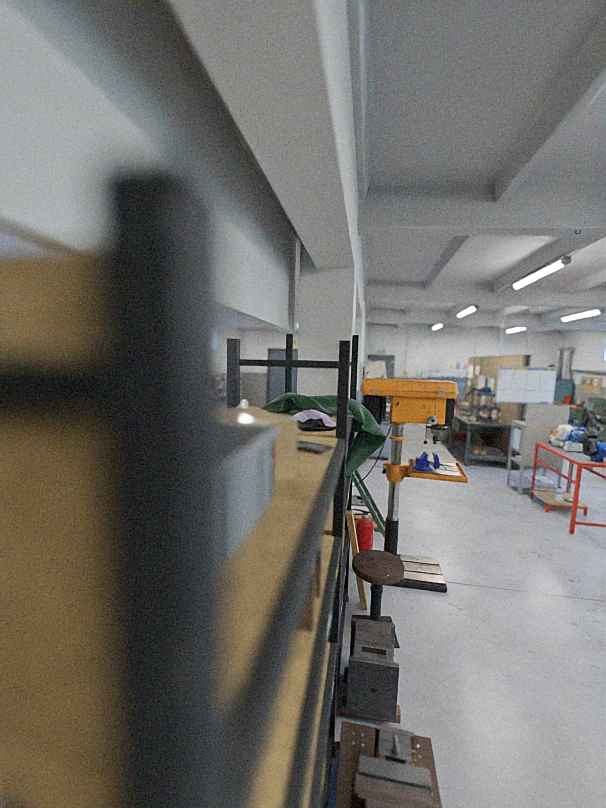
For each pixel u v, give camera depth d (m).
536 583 3.024
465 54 1.463
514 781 1.580
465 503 4.723
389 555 2.467
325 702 1.320
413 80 1.613
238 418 0.941
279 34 0.735
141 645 0.176
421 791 1.198
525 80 1.577
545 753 1.697
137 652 0.177
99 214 0.153
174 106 1.087
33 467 0.230
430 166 2.302
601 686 2.062
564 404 9.327
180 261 0.149
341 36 1.077
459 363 11.215
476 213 2.469
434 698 1.961
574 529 3.929
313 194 1.445
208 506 0.180
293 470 0.951
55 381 0.180
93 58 0.775
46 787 0.261
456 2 1.257
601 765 1.653
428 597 2.807
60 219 0.712
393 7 1.287
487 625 2.522
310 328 2.651
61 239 0.718
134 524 0.168
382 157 2.232
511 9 1.270
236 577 0.522
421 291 5.459
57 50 0.688
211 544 0.186
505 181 2.253
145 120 0.956
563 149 2.047
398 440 2.941
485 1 1.247
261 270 2.012
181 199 0.146
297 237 2.844
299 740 0.711
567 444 4.314
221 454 0.194
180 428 0.158
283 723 0.742
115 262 0.154
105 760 0.248
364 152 2.024
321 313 2.624
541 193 2.389
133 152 0.915
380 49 1.463
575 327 7.875
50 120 0.680
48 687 0.249
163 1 0.981
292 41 0.750
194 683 0.175
